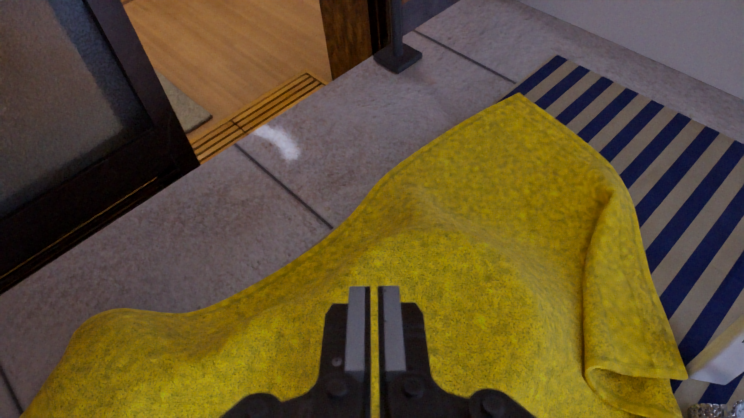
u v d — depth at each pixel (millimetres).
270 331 491
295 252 641
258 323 495
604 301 544
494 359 445
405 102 803
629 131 736
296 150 751
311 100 818
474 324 469
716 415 455
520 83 814
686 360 529
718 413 455
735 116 745
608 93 788
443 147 731
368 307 151
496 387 429
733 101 764
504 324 465
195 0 2679
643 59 836
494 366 441
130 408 455
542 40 882
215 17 2564
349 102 810
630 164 697
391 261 513
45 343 583
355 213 668
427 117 779
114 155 1213
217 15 2575
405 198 647
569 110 769
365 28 1755
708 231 624
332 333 147
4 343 585
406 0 1628
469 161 712
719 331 545
